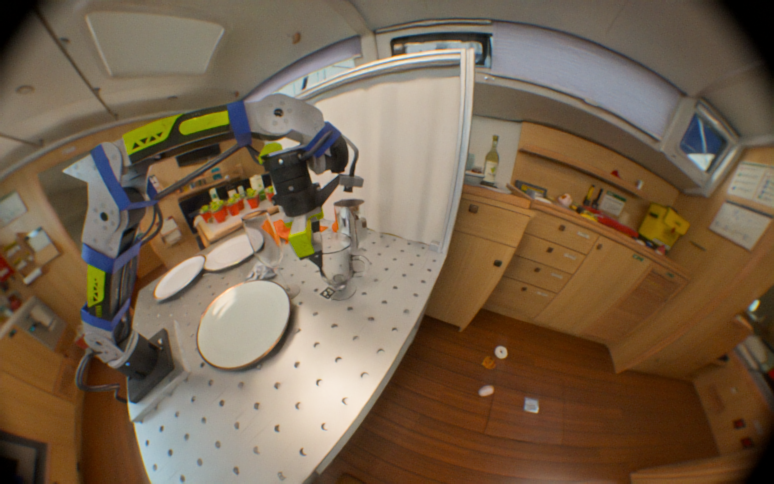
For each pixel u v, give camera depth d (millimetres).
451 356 833
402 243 560
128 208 59
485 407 541
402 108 343
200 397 126
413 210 511
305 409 163
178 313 255
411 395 657
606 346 546
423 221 521
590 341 649
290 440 119
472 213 558
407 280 409
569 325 707
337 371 223
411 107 330
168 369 123
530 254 705
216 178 1349
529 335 858
